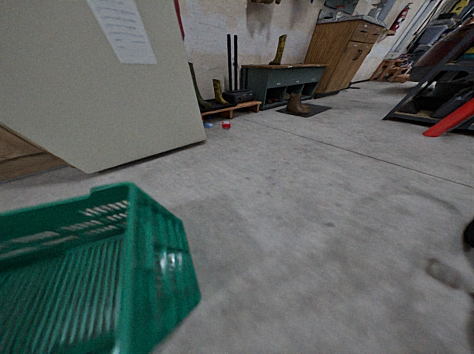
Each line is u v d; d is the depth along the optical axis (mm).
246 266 426
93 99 522
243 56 1401
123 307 149
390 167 816
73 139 567
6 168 673
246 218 552
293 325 332
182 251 398
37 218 290
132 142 711
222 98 1369
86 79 478
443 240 490
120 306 149
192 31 1046
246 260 438
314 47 1775
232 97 1397
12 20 344
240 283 393
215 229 516
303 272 414
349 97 2268
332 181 721
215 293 376
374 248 468
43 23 369
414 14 2875
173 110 721
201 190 667
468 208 595
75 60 439
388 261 438
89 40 428
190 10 965
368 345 310
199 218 551
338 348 306
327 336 319
